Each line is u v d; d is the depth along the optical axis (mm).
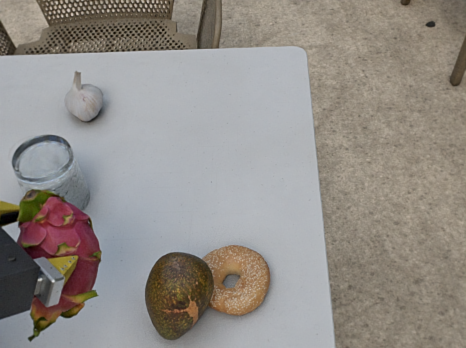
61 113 975
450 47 2184
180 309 679
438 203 1755
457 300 1561
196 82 1006
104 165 901
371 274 1620
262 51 1048
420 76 2096
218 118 951
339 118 1988
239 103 970
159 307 681
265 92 983
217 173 880
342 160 1875
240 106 965
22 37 2340
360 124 1967
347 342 1504
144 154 911
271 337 718
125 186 873
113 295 763
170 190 865
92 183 880
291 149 903
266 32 2288
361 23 2295
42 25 2383
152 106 975
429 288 1586
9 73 1043
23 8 2460
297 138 916
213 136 927
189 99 981
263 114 952
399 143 1907
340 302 1573
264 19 2339
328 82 2099
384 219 1729
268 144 911
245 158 896
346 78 2107
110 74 1029
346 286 1601
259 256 760
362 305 1565
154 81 1012
